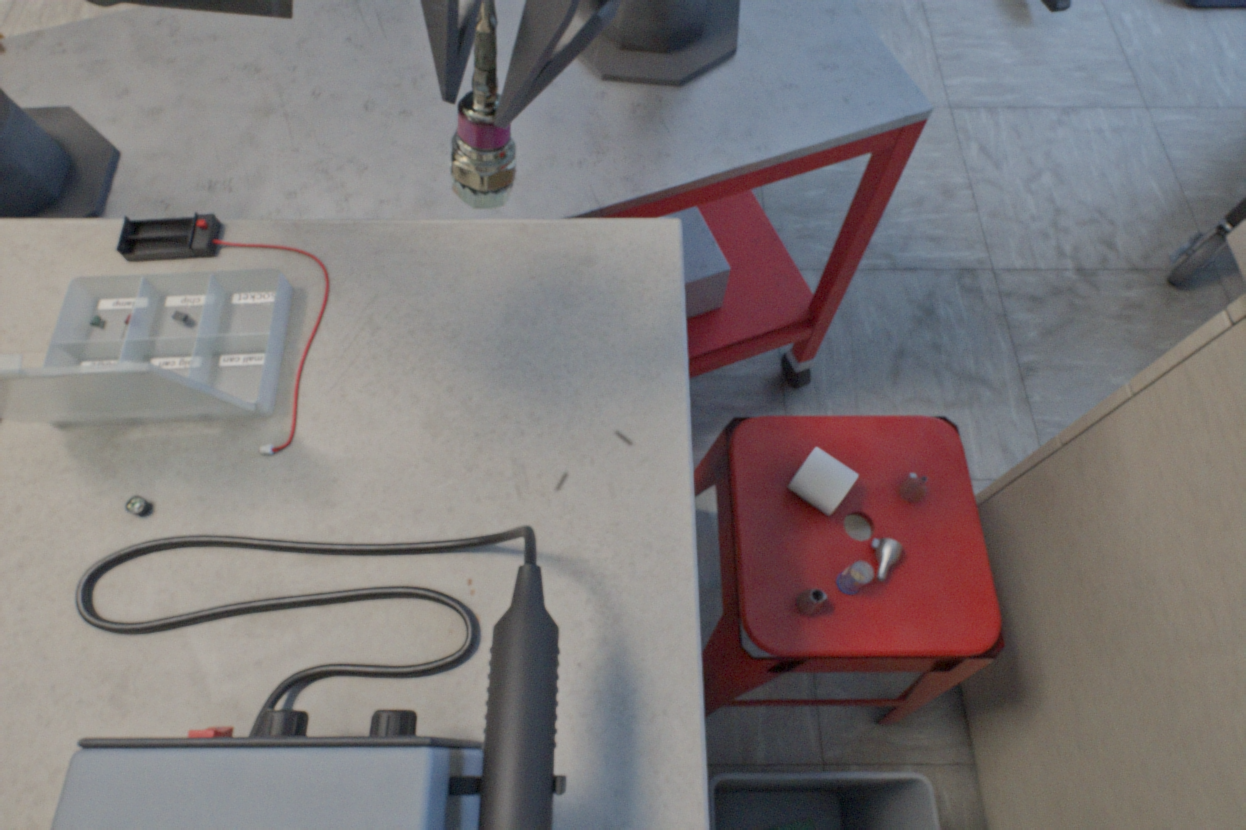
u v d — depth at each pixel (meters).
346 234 0.566
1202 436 0.646
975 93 1.669
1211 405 0.636
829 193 1.542
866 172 0.881
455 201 0.720
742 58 0.808
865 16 1.779
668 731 0.416
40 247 0.559
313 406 0.503
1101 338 1.392
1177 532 0.675
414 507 0.472
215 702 0.422
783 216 1.515
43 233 0.565
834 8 0.844
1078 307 1.422
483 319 0.533
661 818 0.398
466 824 0.360
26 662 0.431
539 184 0.730
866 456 0.791
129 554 0.453
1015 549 0.955
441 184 0.729
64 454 0.487
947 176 1.563
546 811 0.317
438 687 0.426
